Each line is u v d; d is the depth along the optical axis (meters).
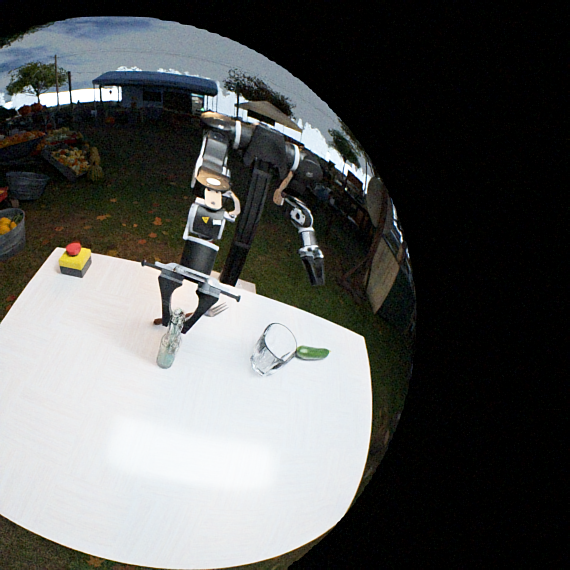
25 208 2.534
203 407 0.459
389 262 1.048
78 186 2.848
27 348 0.555
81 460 0.404
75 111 7.972
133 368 0.520
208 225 0.351
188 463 0.391
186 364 0.521
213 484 0.357
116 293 0.649
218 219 0.340
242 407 0.449
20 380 0.506
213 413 0.449
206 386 0.486
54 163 2.826
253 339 0.550
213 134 0.451
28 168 3.629
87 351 0.548
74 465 0.398
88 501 0.352
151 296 0.640
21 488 0.361
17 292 1.721
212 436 0.419
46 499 0.351
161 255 1.921
